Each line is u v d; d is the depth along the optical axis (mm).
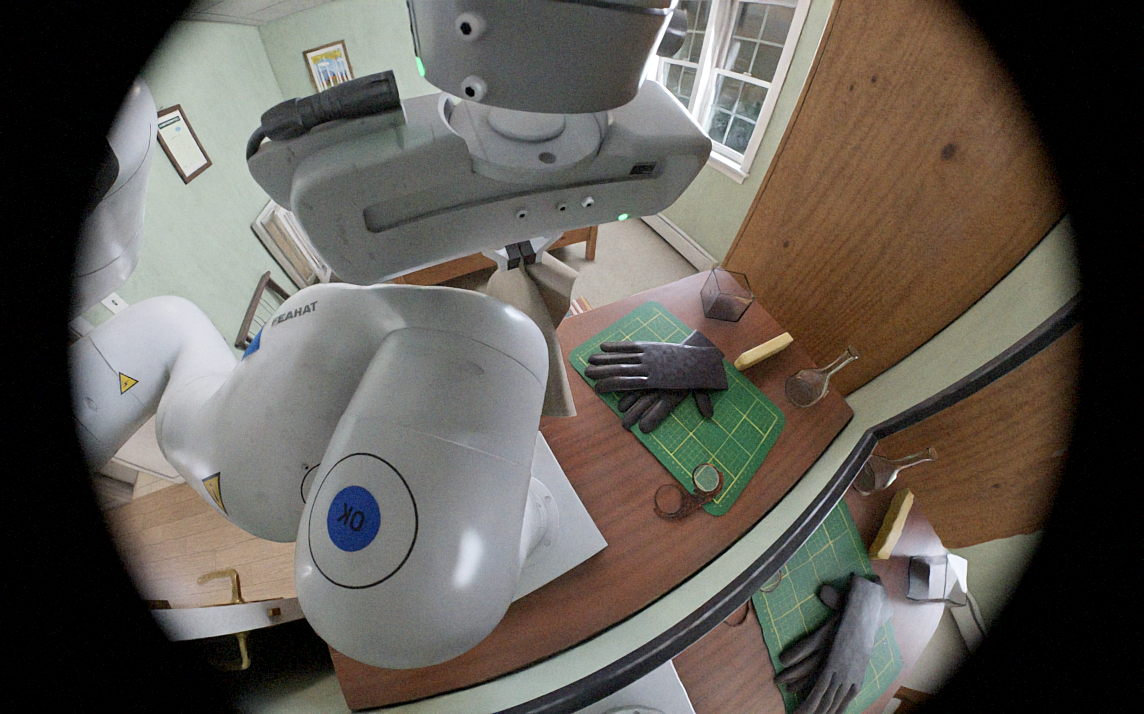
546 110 60
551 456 371
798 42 864
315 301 125
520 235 141
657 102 105
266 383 96
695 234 2190
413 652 52
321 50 1370
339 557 56
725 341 522
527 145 90
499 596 80
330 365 122
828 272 565
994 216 203
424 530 69
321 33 1269
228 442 76
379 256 107
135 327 81
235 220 996
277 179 62
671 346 478
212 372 116
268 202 1293
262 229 1185
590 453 387
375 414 86
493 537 84
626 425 408
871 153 371
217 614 133
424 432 86
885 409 329
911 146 295
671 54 75
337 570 54
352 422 85
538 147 90
